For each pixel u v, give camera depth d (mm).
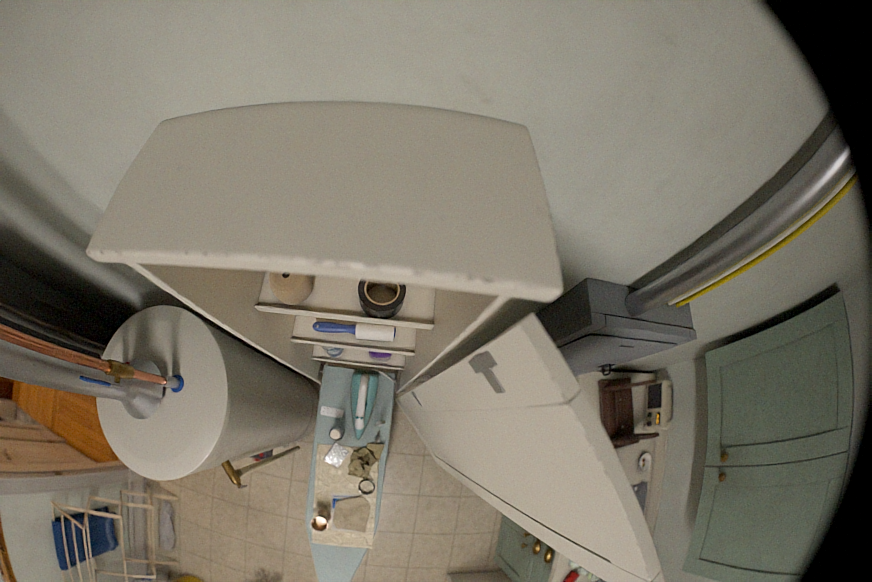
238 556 1712
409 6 149
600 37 125
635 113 178
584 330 501
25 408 1953
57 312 1122
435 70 205
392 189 209
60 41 101
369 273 196
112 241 202
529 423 265
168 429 665
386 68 210
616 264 435
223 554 1708
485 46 172
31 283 922
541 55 165
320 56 201
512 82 200
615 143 222
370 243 195
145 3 112
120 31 130
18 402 1965
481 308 287
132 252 198
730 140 131
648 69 129
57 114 195
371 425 1226
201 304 388
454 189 210
